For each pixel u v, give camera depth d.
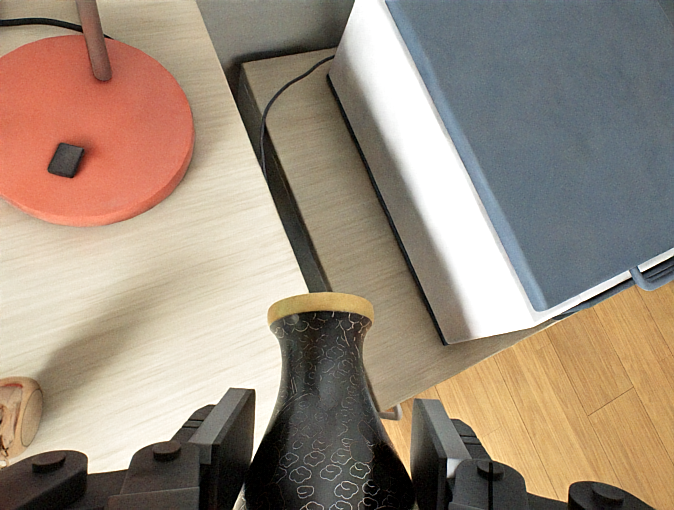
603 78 0.476
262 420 0.321
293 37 0.604
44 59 0.333
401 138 0.482
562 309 0.401
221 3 0.502
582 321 1.331
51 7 0.371
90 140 0.325
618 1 0.524
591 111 0.456
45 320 0.303
